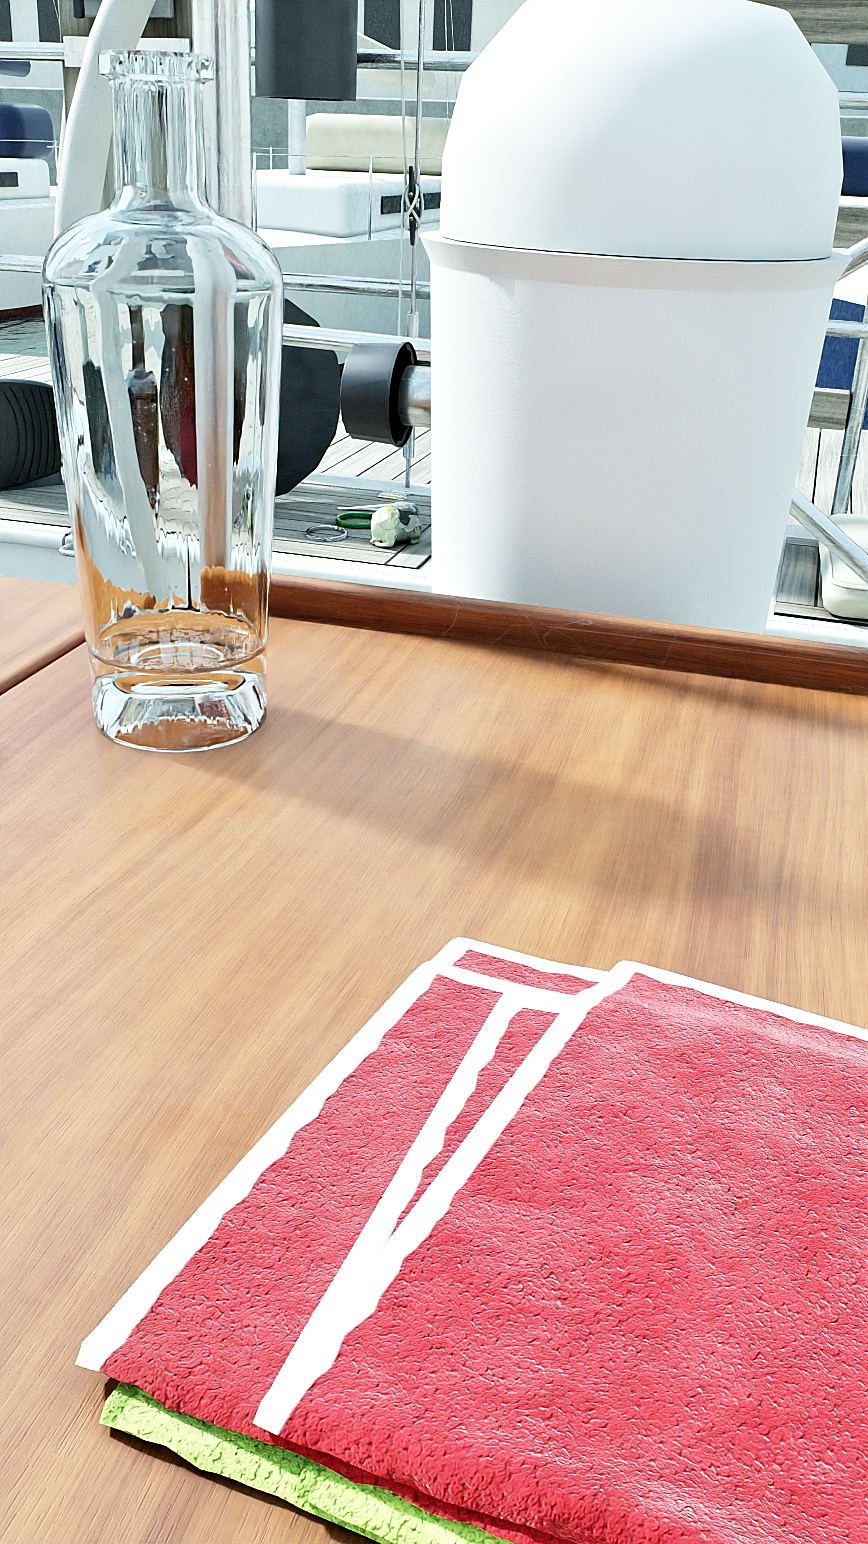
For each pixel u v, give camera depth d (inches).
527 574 25.28
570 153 22.03
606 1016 12.79
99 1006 13.71
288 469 78.92
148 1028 13.41
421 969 13.98
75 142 35.21
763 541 25.71
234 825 17.41
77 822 17.31
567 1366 9.08
